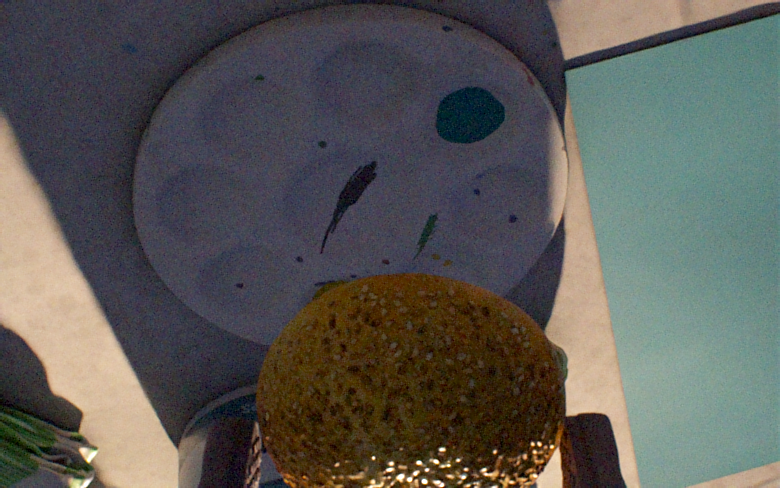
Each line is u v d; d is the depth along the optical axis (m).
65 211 0.475
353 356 0.253
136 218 0.467
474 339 0.255
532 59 0.452
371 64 0.437
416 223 0.487
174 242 0.477
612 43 0.451
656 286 0.544
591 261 0.530
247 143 0.454
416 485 0.264
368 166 0.469
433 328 0.254
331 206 0.481
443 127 0.460
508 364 0.257
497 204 0.491
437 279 0.262
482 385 0.254
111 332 0.524
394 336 0.252
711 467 0.650
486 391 0.255
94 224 0.481
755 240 0.532
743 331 0.574
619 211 0.509
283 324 0.517
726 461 0.648
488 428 0.258
